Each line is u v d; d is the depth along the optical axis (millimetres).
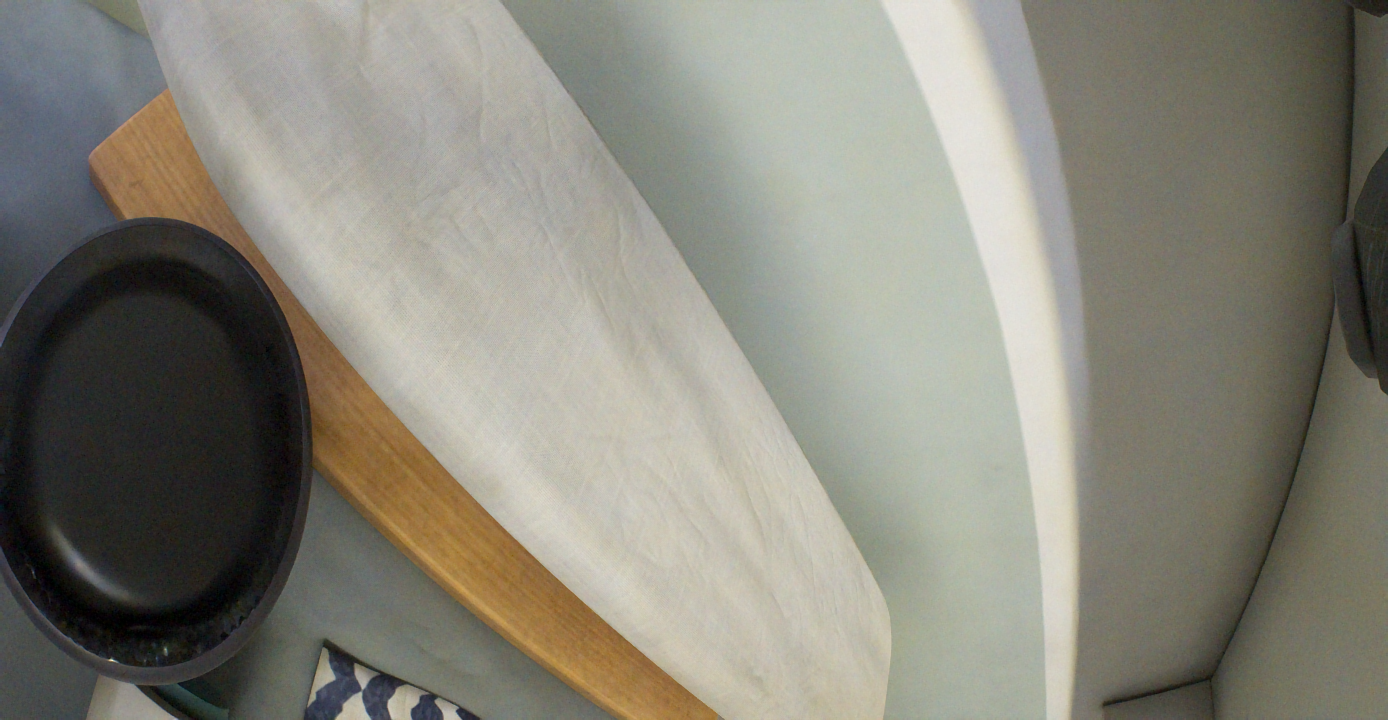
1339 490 110
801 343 232
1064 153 139
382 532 187
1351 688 89
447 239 111
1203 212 122
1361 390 89
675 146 188
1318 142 76
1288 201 97
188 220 124
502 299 122
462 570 203
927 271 190
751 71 161
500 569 217
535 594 229
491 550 215
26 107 67
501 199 125
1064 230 156
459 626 211
